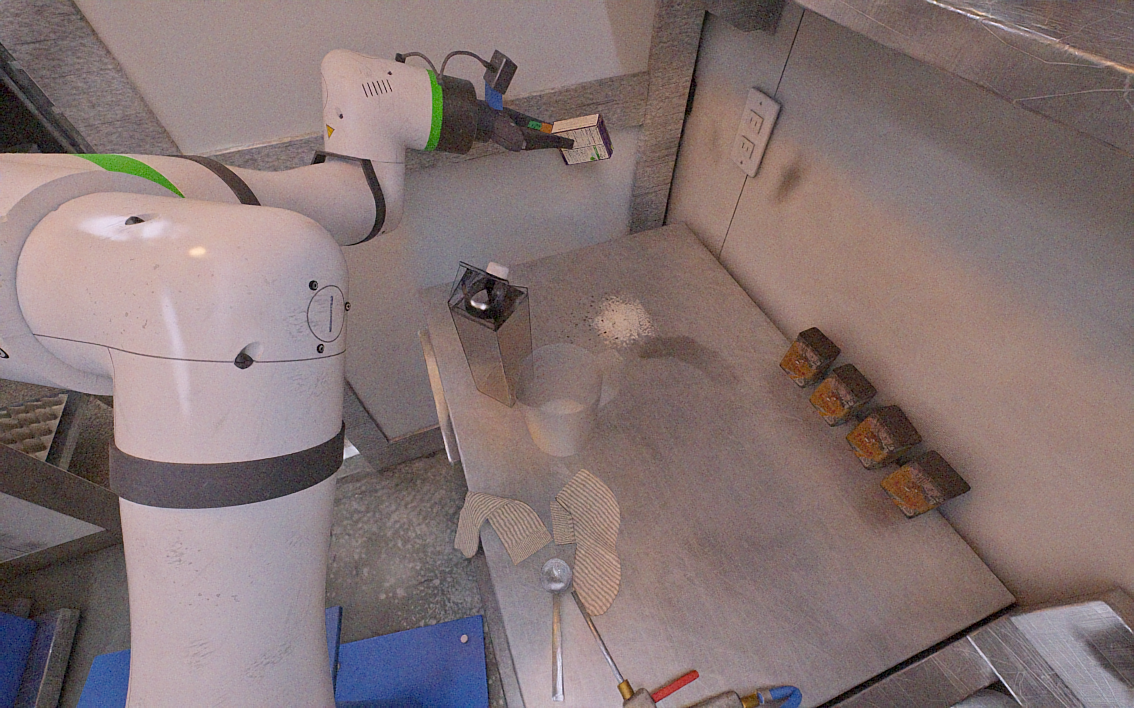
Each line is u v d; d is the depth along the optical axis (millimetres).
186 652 224
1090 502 460
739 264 883
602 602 549
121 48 554
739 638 528
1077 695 486
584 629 537
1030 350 470
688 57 800
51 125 2300
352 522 1408
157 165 340
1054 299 440
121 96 578
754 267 843
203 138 652
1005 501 538
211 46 581
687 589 560
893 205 562
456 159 793
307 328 227
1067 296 430
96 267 199
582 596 554
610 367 767
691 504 624
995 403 517
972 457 560
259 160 687
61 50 529
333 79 549
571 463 664
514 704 538
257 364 211
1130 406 410
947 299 534
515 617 546
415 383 1242
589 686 504
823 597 552
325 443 249
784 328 814
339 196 529
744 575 568
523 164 858
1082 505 467
